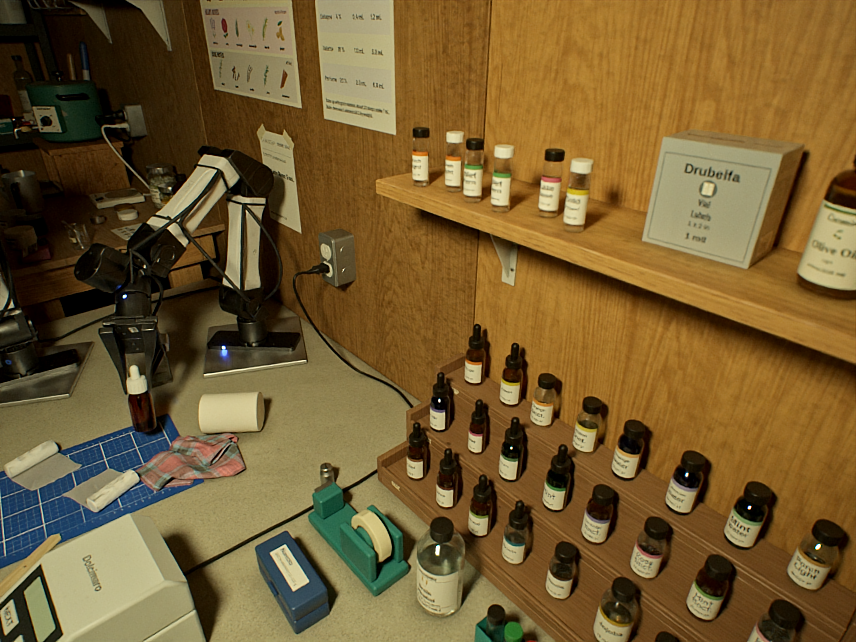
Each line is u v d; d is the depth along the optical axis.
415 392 1.113
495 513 0.796
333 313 1.271
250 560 0.775
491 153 0.765
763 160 0.444
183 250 1.007
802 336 0.403
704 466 0.670
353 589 0.738
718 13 0.507
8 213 1.525
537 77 0.672
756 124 0.513
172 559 0.633
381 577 0.734
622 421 0.742
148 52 1.626
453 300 0.929
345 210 1.093
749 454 0.622
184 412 1.063
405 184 0.714
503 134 0.739
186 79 1.478
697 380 0.641
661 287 0.475
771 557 0.606
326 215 1.154
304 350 1.248
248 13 1.129
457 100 0.781
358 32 0.892
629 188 0.628
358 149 0.995
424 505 0.819
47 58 2.422
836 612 0.550
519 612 0.711
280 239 1.357
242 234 1.112
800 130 0.489
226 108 1.350
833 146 0.475
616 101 0.607
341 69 0.956
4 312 1.028
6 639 0.562
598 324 0.721
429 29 0.777
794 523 0.608
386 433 1.015
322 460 0.952
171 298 1.490
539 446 0.772
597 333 0.727
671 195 0.506
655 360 0.674
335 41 0.944
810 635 0.555
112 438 0.992
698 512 0.661
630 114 0.600
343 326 1.254
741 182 0.461
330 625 0.693
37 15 2.346
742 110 0.518
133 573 0.596
